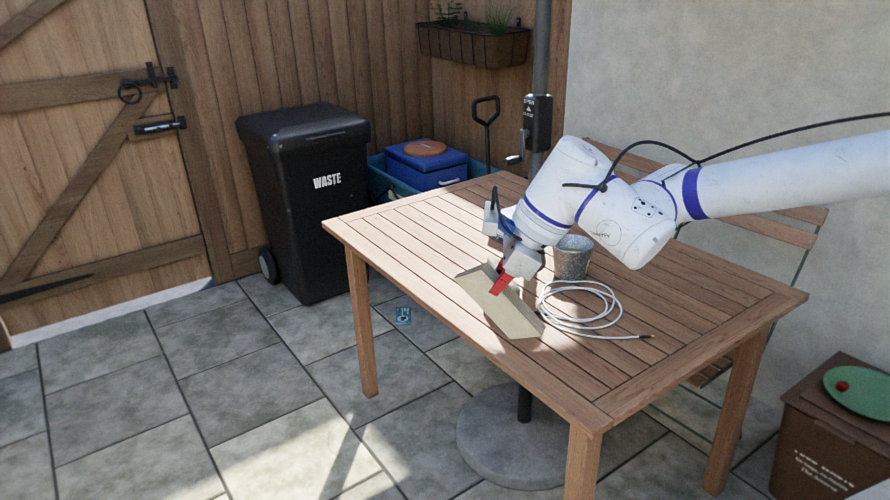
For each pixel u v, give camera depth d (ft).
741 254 6.816
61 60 7.679
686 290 4.956
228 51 8.768
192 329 8.874
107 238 8.802
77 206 8.423
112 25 7.857
